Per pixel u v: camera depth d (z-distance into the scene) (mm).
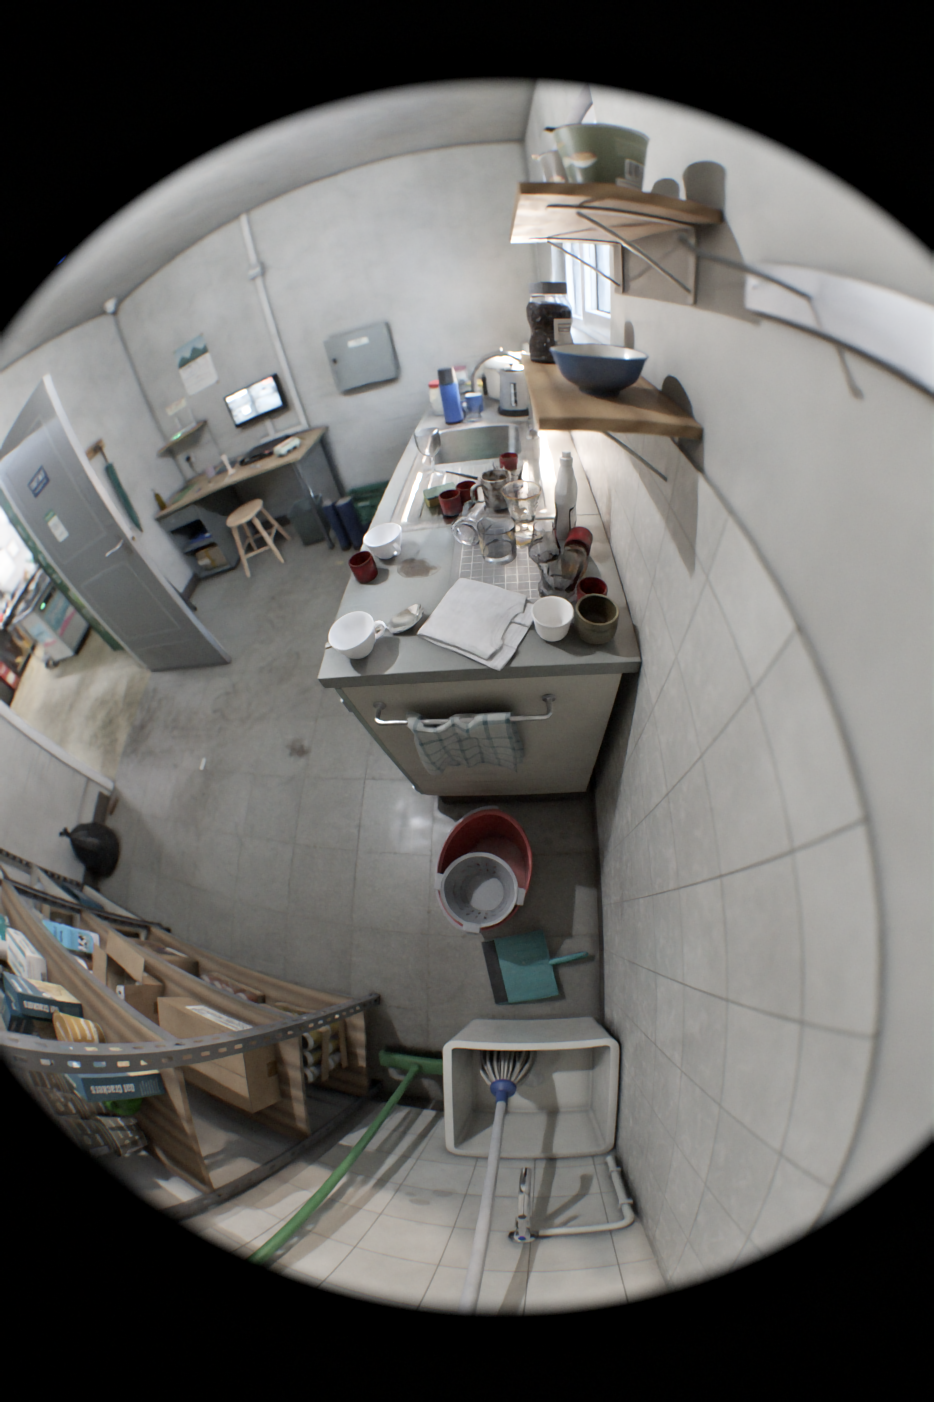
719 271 168
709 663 414
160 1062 226
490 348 1694
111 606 1464
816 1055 127
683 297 252
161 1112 175
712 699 411
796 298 104
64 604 2137
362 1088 794
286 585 2283
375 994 1092
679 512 445
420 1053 942
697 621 439
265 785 1565
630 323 433
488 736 819
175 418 1630
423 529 976
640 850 725
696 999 365
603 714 878
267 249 815
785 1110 120
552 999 1065
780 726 272
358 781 1549
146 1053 212
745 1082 194
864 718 176
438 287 1316
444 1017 1050
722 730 386
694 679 463
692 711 474
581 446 1077
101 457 1219
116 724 1858
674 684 538
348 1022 939
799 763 243
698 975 377
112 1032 247
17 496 611
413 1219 216
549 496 1010
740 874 323
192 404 1616
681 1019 394
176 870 1345
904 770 137
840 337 92
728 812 365
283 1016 649
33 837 871
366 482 2496
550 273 962
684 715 503
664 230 189
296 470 1873
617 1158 449
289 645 1991
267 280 1021
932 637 113
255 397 1691
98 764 1698
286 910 1270
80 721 1933
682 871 489
